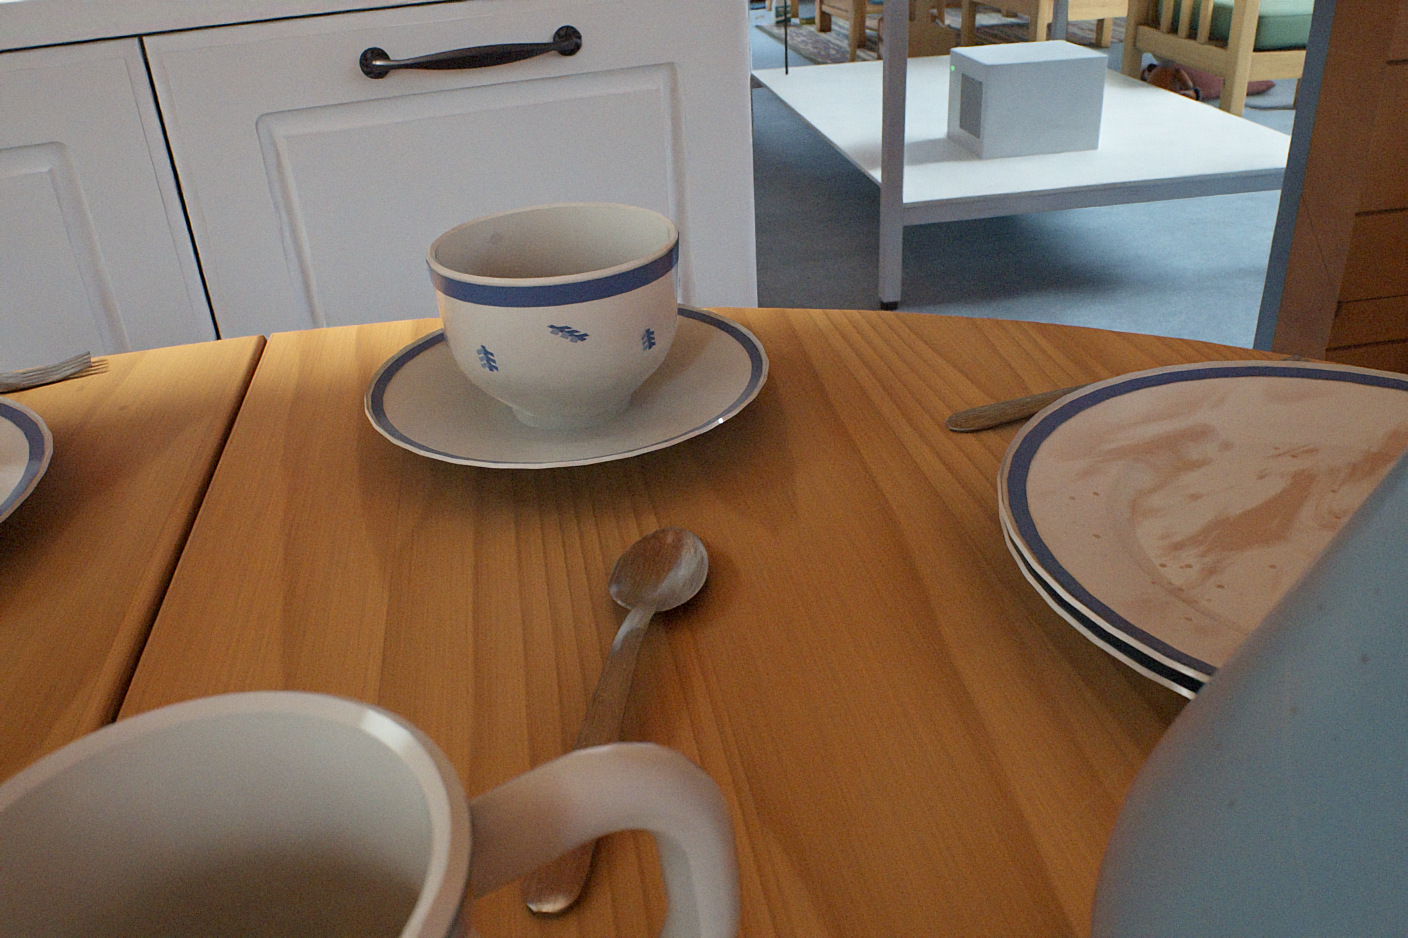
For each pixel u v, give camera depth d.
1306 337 1.466
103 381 0.482
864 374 0.448
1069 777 0.256
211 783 0.145
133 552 0.360
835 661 0.296
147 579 0.346
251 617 0.326
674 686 0.291
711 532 0.353
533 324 0.365
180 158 0.723
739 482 0.379
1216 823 0.118
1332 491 0.330
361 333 0.514
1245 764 0.116
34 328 0.734
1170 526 0.319
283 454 0.414
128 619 0.328
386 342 0.503
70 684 0.303
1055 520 0.312
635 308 0.374
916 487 0.371
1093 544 0.304
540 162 0.805
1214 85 4.011
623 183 0.834
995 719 0.274
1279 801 0.110
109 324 0.754
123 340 0.761
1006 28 5.576
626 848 0.245
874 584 0.325
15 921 0.130
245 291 0.772
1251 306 2.359
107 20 0.673
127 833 0.141
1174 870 0.122
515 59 0.744
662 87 0.817
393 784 0.138
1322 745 0.106
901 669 0.292
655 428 0.392
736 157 0.856
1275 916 0.108
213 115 0.718
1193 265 2.586
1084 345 0.462
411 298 0.815
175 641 0.318
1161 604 0.280
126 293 0.745
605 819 0.140
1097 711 0.274
